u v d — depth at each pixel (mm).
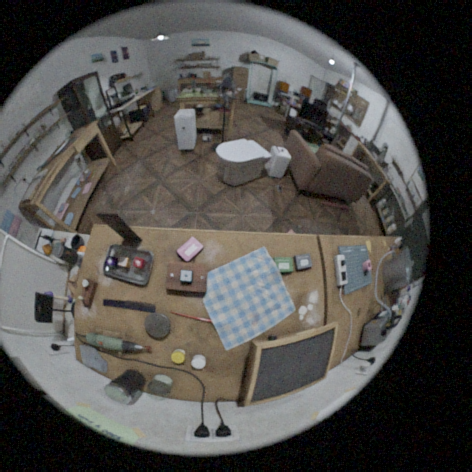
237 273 409
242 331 328
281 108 3224
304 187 1406
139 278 410
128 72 1872
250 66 2385
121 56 1265
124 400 122
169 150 2085
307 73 1809
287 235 459
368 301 270
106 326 332
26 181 755
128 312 361
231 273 410
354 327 239
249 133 2333
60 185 1390
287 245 441
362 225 1353
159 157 2011
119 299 379
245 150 1343
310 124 1790
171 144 2172
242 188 1664
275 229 1406
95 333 296
